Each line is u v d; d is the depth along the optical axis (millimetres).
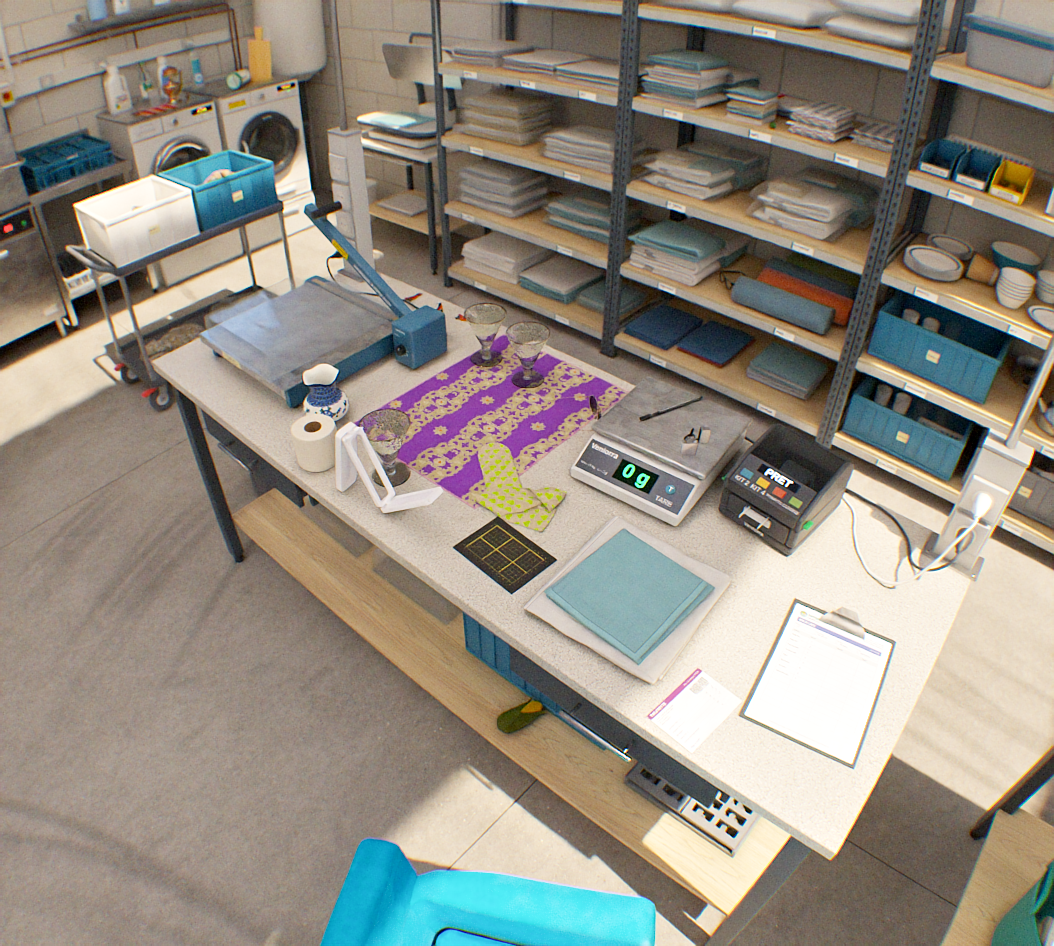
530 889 1221
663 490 1625
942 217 2873
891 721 1224
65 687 2250
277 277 4578
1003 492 1342
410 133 4097
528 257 4158
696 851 1706
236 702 2253
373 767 2098
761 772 1164
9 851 1782
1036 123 2402
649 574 1470
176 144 4081
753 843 1714
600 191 4076
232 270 4685
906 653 1338
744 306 3171
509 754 1934
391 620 2283
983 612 2500
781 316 3046
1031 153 2474
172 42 4313
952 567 1500
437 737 2182
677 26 3242
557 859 1885
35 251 3662
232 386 2041
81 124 4152
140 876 1781
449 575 1512
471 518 1639
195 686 2291
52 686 2249
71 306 4046
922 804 1946
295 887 1800
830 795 1123
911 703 1250
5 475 3096
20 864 1757
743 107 2702
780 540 1533
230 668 2353
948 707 2200
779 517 1508
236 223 3303
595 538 1565
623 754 1318
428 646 2208
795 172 3248
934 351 2666
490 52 3406
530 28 3792
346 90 5062
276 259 4793
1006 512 2729
